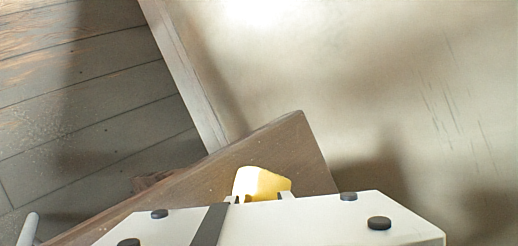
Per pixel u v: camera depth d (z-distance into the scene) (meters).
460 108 0.408
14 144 0.728
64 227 0.758
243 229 0.081
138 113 0.941
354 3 0.469
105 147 0.864
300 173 0.275
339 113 0.576
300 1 0.544
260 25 0.644
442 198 0.478
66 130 0.812
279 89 0.676
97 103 0.875
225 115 0.895
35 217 0.681
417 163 0.492
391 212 0.081
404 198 0.537
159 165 0.945
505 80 0.351
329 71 0.557
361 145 0.566
